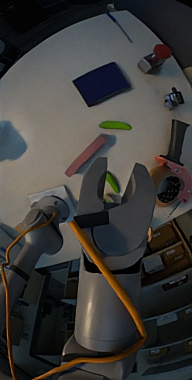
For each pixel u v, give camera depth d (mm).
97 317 72
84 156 281
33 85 205
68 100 233
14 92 209
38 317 1638
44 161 314
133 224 103
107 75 189
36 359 735
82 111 247
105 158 157
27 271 208
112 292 82
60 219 356
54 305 4471
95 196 117
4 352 764
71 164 302
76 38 134
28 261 219
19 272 193
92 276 94
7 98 215
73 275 1889
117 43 142
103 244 95
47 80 202
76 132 274
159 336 676
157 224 424
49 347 2814
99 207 111
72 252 526
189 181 265
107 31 118
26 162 315
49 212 325
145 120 251
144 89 209
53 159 311
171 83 188
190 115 225
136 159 305
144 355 535
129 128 257
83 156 281
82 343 61
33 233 252
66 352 58
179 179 264
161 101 220
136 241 96
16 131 267
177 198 292
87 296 87
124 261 99
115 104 236
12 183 350
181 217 1145
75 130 272
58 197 359
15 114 242
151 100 222
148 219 105
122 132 271
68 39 135
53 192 353
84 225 101
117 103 234
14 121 252
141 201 114
